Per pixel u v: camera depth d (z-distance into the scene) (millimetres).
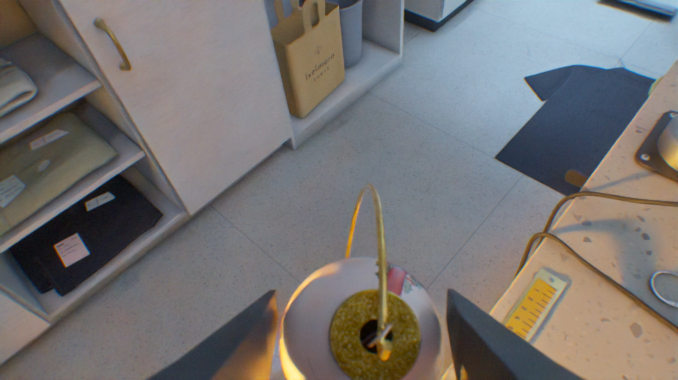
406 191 1547
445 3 1954
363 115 1798
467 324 101
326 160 1664
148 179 1510
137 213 1374
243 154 1476
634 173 415
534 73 1878
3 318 1117
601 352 321
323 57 1655
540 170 1555
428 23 2099
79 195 1137
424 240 1422
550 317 339
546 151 1606
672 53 1890
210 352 90
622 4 2137
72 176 1125
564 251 372
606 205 396
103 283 1396
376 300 106
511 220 1443
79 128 1225
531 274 361
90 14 914
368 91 1887
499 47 2004
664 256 362
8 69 1007
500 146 1642
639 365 313
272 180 1623
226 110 1322
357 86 1819
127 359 1257
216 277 1396
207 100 1250
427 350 111
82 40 941
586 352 321
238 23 1197
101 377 1232
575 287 352
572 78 1827
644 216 386
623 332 328
